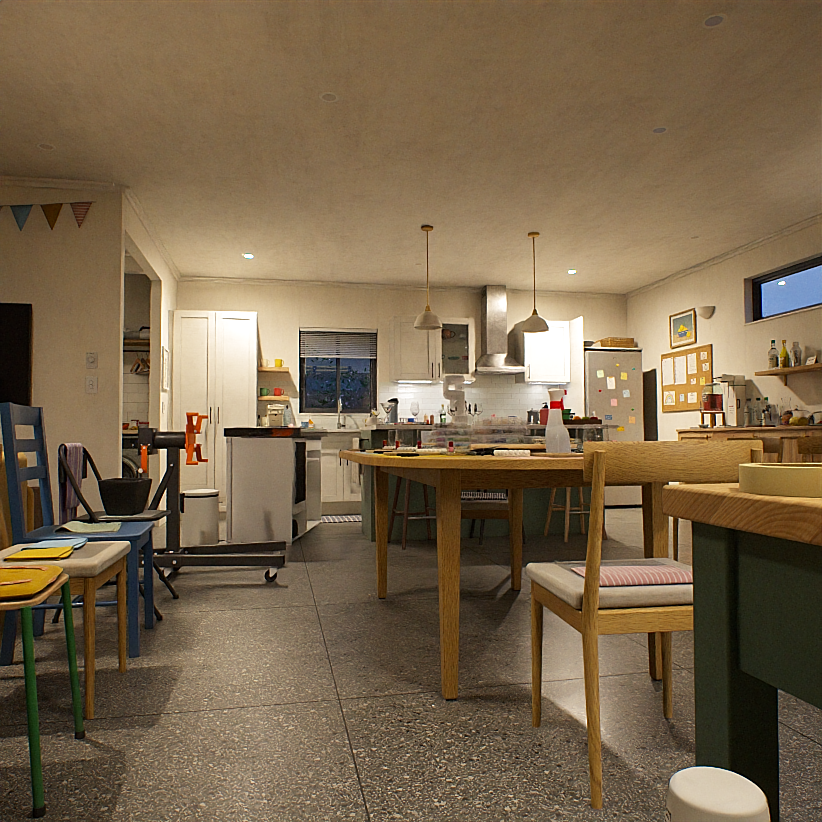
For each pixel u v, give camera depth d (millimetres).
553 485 2150
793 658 547
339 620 2962
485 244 6166
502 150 4141
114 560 2116
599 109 3621
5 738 1785
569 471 2163
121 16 2783
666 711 1905
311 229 5688
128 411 6916
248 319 6848
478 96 3479
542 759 1664
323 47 3028
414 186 4730
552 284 7798
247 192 4818
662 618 1526
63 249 4553
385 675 2269
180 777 1582
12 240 4489
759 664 586
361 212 5269
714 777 288
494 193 4875
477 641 2643
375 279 7502
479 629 2809
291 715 1941
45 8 2720
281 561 3763
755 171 4474
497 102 3543
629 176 4562
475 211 5263
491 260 6726
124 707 1999
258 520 5093
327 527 6079
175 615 3055
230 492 5110
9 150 4063
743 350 6280
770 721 622
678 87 3390
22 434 4453
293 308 7536
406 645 2598
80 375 4544
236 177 4538
